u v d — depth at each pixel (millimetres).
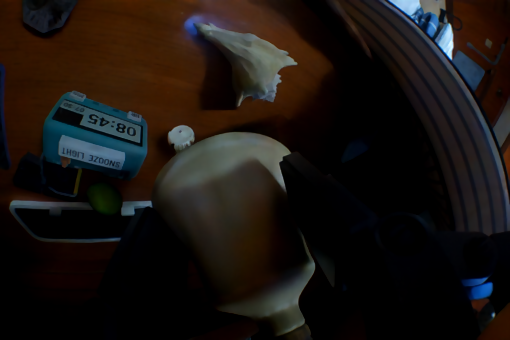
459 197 123
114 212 195
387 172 481
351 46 184
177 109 186
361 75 271
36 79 66
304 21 161
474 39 565
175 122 198
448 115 135
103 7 70
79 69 95
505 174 67
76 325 180
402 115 292
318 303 599
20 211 115
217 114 218
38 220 154
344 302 641
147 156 213
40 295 149
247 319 298
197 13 118
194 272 495
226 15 130
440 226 226
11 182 88
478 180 101
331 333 473
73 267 287
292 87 235
